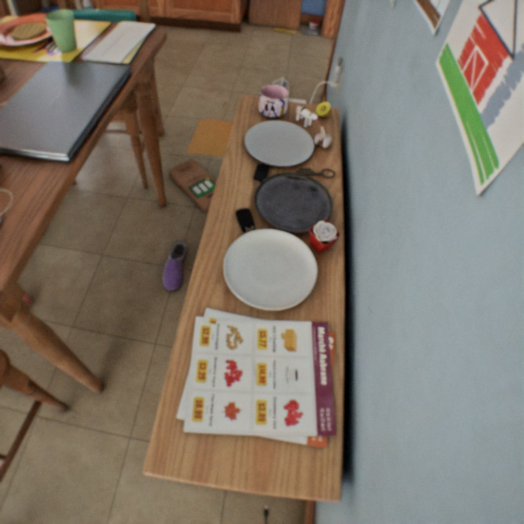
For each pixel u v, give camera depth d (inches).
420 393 17.61
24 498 34.12
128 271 53.46
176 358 29.05
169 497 35.86
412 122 24.90
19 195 23.46
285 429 25.88
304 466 24.56
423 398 17.18
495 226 13.74
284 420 26.30
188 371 28.46
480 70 16.05
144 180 62.23
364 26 45.69
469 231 15.72
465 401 13.62
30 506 33.73
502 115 14.00
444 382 15.54
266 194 40.66
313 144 45.97
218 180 41.95
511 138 13.25
